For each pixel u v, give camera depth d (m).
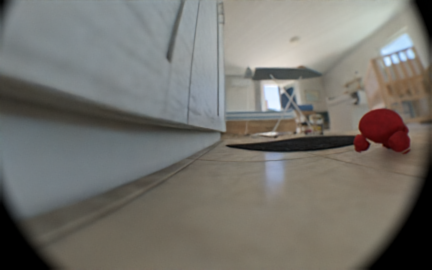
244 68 4.634
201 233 0.057
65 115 0.060
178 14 0.169
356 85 2.556
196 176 0.174
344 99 1.219
